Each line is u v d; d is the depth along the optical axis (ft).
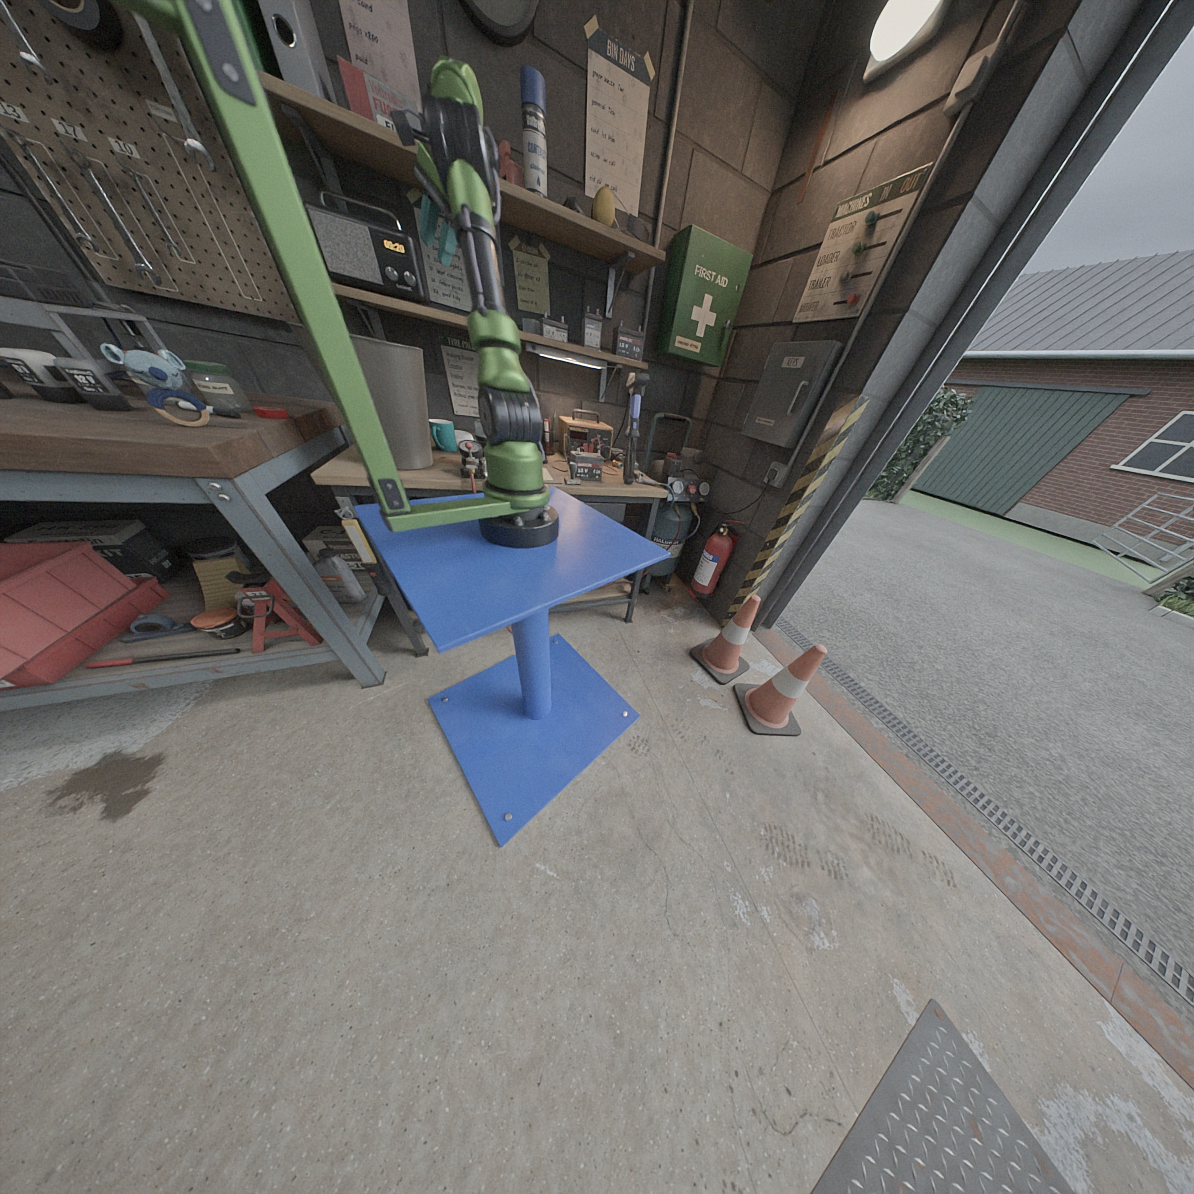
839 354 3.195
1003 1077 2.063
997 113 2.111
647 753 3.473
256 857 2.295
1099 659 7.276
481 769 3.005
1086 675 6.569
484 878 2.414
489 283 1.314
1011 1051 2.160
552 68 2.644
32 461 1.607
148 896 2.063
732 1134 1.738
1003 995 2.381
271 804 2.556
